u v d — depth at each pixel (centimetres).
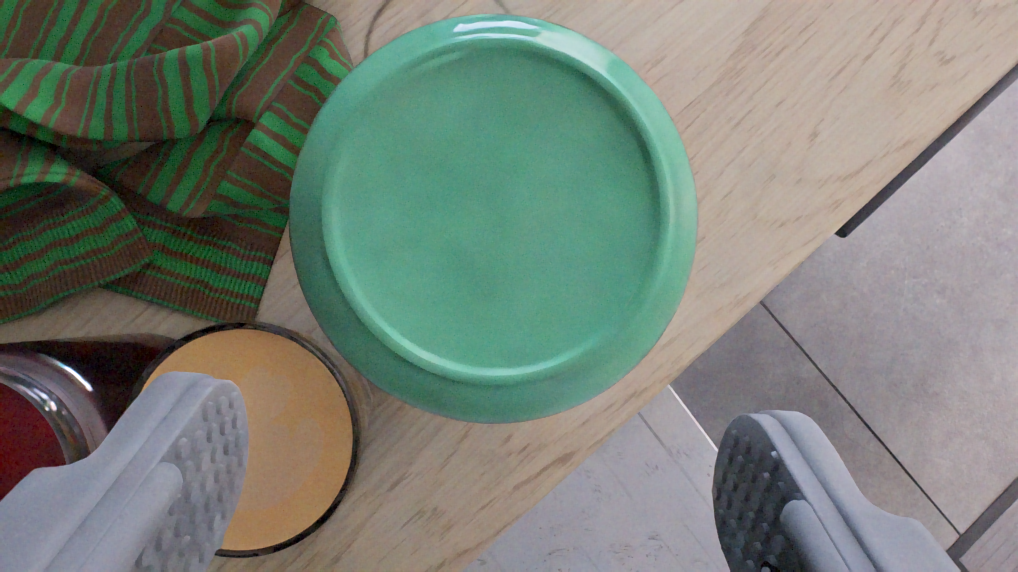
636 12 26.6
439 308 16.8
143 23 25.0
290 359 17.6
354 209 16.7
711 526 42.8
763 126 26.8
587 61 17.1
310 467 17.6
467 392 16.8
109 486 7.2
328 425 17.6
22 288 24.8
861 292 103.4
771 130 26.9
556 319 16.9
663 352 26.4
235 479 10.2
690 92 26.7
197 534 8.9
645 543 42.5
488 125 16.9
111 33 24.8
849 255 103.4
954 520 103.5
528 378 16.6
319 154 16.7
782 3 27.0
